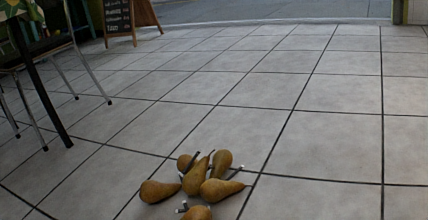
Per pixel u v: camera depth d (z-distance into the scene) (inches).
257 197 30.03
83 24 118.46
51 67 80.42
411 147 37.22
